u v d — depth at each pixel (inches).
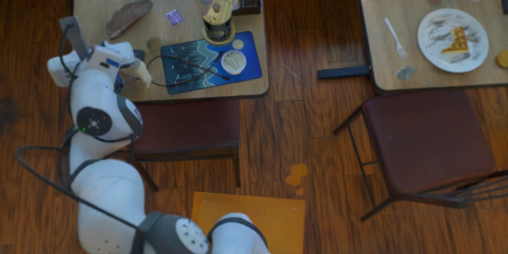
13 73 77.32
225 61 46.33
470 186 61.98
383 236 71.18
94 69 33.93
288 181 73.31
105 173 26.61
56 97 76.27
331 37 81.99
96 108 30.67
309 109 77.41
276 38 81.47
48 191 71.29
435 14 49.90
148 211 70.94
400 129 56.91
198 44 48.23
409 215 72.38
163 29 48.70
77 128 31.28
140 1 49.02
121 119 33.31
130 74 42.28
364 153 75.34
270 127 76.11
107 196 24.87
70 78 36.47
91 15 48.88
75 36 33.13
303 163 74.38
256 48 48.43
